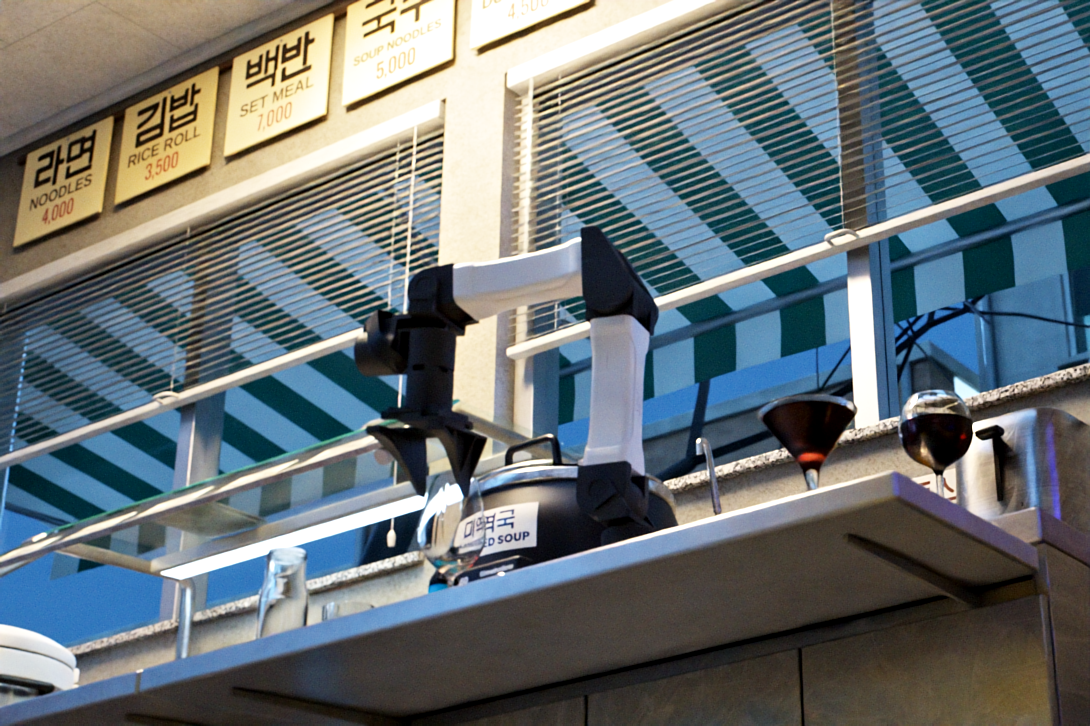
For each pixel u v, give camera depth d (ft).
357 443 8.209
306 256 11.350
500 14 10.996
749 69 10.023
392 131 11.223
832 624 6.374
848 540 5.311
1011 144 8.935
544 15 10.789
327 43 11.782
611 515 6.130
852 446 8.737
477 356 10.240
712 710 6.426
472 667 6.471
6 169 13.383
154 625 10.804
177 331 11.757
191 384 11.749
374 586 10.068
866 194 9.300
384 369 6.666
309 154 11.570
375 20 11.603
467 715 7.091
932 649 6.057
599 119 10.503
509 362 10.280
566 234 10.254
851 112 9.487
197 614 10.642
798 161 9.618
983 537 5.564
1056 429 6.805
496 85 10.905
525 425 10.124
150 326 12.041
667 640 6.354
